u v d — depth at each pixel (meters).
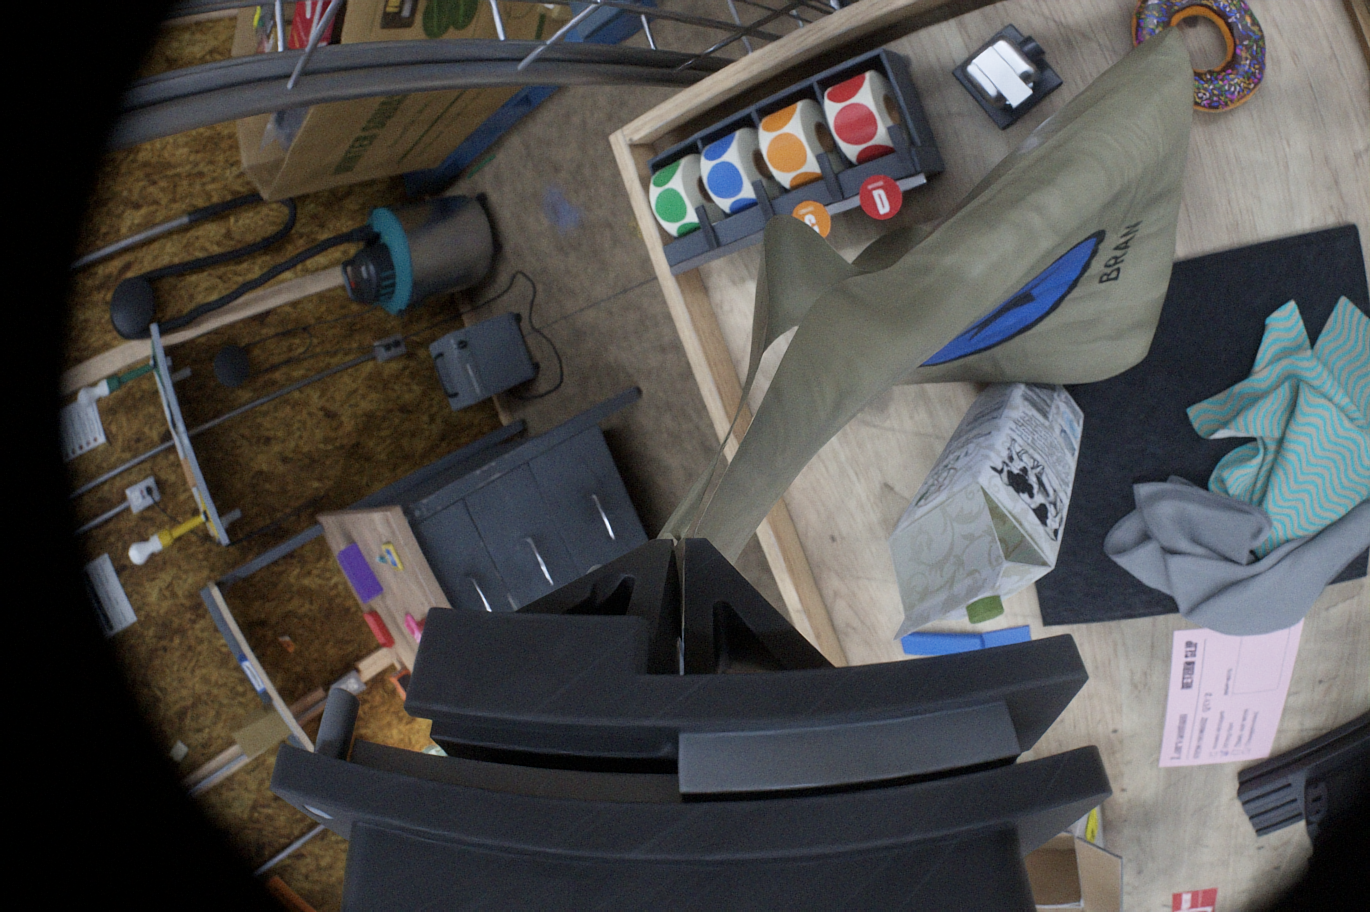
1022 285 0.245
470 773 0.064
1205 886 0.548
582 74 0.498
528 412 2.264
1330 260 0.335
